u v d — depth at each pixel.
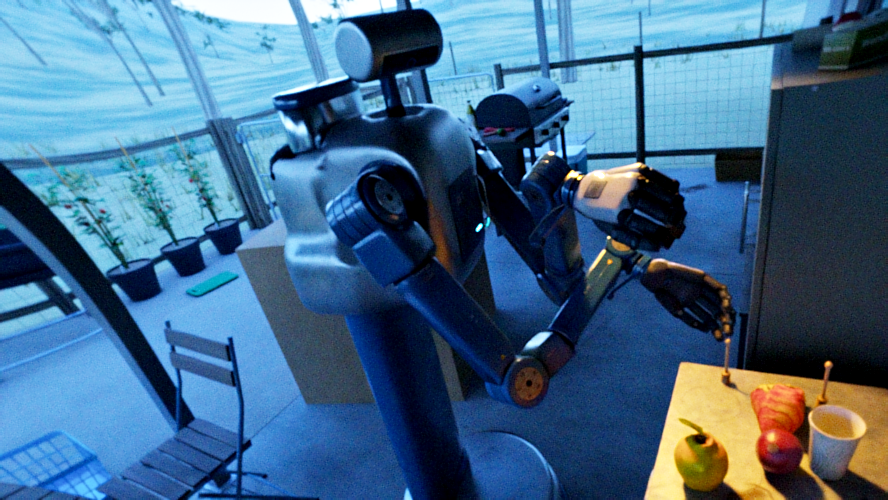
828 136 0.919
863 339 1.082
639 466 2.027
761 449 0.858
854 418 0.823
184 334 1.790
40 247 1.686
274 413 2.701
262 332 3.524
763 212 1.037
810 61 1.094
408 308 1.380
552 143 5.590
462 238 1.135
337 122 1.094
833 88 0.881
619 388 2.444
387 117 1.138
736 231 3.749
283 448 2.448
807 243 1.030
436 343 2.371
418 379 1.439
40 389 3.314
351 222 0.898
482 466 1.779
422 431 1.480
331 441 2.439
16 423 3.022
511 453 1.810
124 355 1.920
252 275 2.328
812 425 0.816
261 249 2.245
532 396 1.056
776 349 1.179
